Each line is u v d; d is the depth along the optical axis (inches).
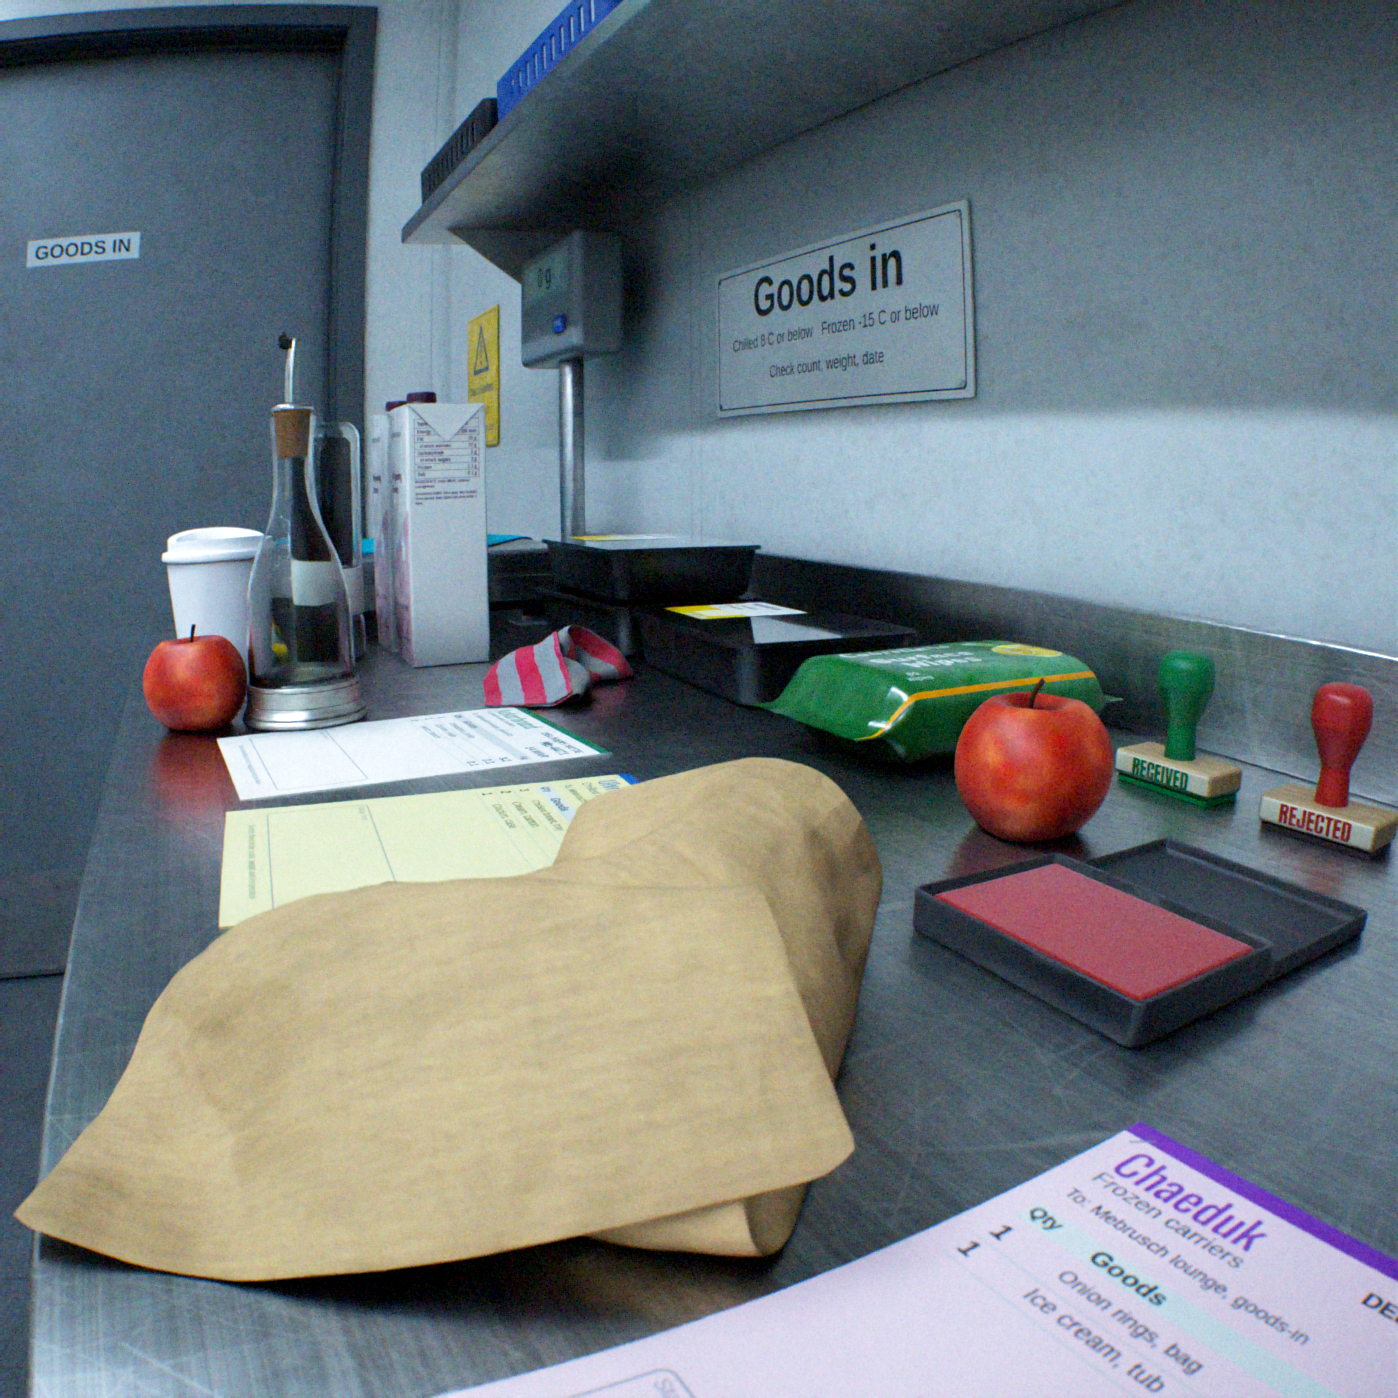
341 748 24.73
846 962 11.17
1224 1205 7.88
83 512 79.95
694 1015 8.40
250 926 9.67
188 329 80.82
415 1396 6.30
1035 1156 9.14
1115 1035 11.03
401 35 78.82
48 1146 8.77
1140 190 23.54
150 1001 12.09
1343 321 18.95
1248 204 20.59
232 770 22.73
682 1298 7.51
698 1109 7.91
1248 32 19.05
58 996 81.10
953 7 24.19
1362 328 18.53
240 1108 8.91
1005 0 23.27
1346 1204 7.52
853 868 11.75
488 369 75.75
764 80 31.23
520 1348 6.90
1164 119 22.22
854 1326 7.05
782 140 37.94
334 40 78.64
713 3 25.02
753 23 26.40
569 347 48.45
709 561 36.97
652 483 52.40
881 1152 9.44
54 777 82.48
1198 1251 7.34
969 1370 6.44
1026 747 17.18
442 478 34.65
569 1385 6.49
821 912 10.95
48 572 79.49
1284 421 21.00
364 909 9.26
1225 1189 8.11
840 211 35.69
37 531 78.44
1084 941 12.61
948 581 32.04
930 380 32.36
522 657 31.15
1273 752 21.64
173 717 25.95
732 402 44.00
